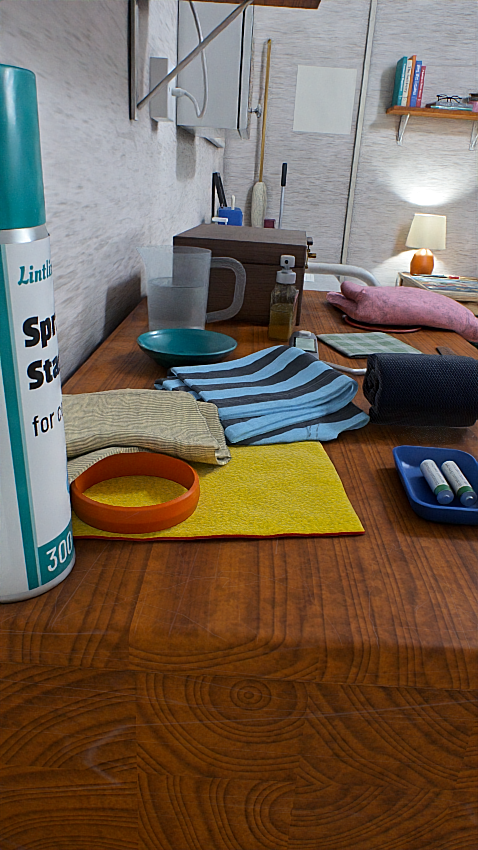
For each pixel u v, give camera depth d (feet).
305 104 10.065
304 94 10.007
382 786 0.989
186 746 0.959
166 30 3.553
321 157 10.383
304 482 1.247
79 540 1.015
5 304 0.695
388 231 10.841
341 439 1.482
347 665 0.836
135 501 1.132
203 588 0.918
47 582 0.881
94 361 1.946
